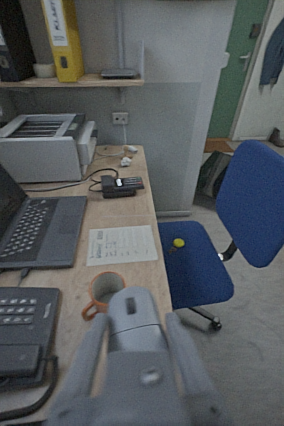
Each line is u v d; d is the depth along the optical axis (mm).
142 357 96
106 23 1011
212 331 1134
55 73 1004
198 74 1169
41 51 1066
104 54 1087
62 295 528
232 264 1468
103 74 930
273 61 2504
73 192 878
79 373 127
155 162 1512
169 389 79
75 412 93
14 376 365
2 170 716
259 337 1113
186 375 127
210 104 1275
